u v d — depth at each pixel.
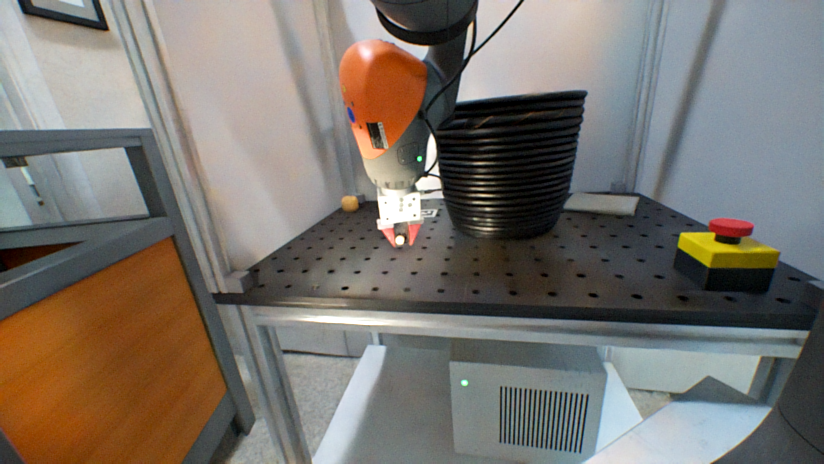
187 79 0.477
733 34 0.525
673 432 0.368
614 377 0.950
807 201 0.410
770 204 0.462
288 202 0.726
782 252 0.445
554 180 0.557
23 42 0.866
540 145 0.519
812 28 0.401
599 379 0.622
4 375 0.495
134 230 0.745
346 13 0.866
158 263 0.820
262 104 0.642
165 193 0.852
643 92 0.764
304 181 0.794
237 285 0.500
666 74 0.713
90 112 1.025
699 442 0.355
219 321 1.033
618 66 0.781
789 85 0.432
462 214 0.626
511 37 0.806
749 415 0.379
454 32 0.333
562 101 0.502
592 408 0.650
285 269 0.578
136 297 0.745
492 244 0.600
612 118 0.822
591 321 0.405
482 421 0.725
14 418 0.502
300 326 0.514
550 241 0.589
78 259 0.611
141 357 0.743
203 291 0.968
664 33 0.719
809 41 0.405
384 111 0.408
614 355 1.136
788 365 0.381
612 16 0.750
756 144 0.484
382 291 0.469
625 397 0.883
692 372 1.091
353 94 0.410
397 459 0.778
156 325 0.795
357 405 0.939
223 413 1.027
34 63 0.887
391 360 1.105
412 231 0.604
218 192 0.531
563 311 0.396
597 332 0.416
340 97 0.939
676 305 0.374
